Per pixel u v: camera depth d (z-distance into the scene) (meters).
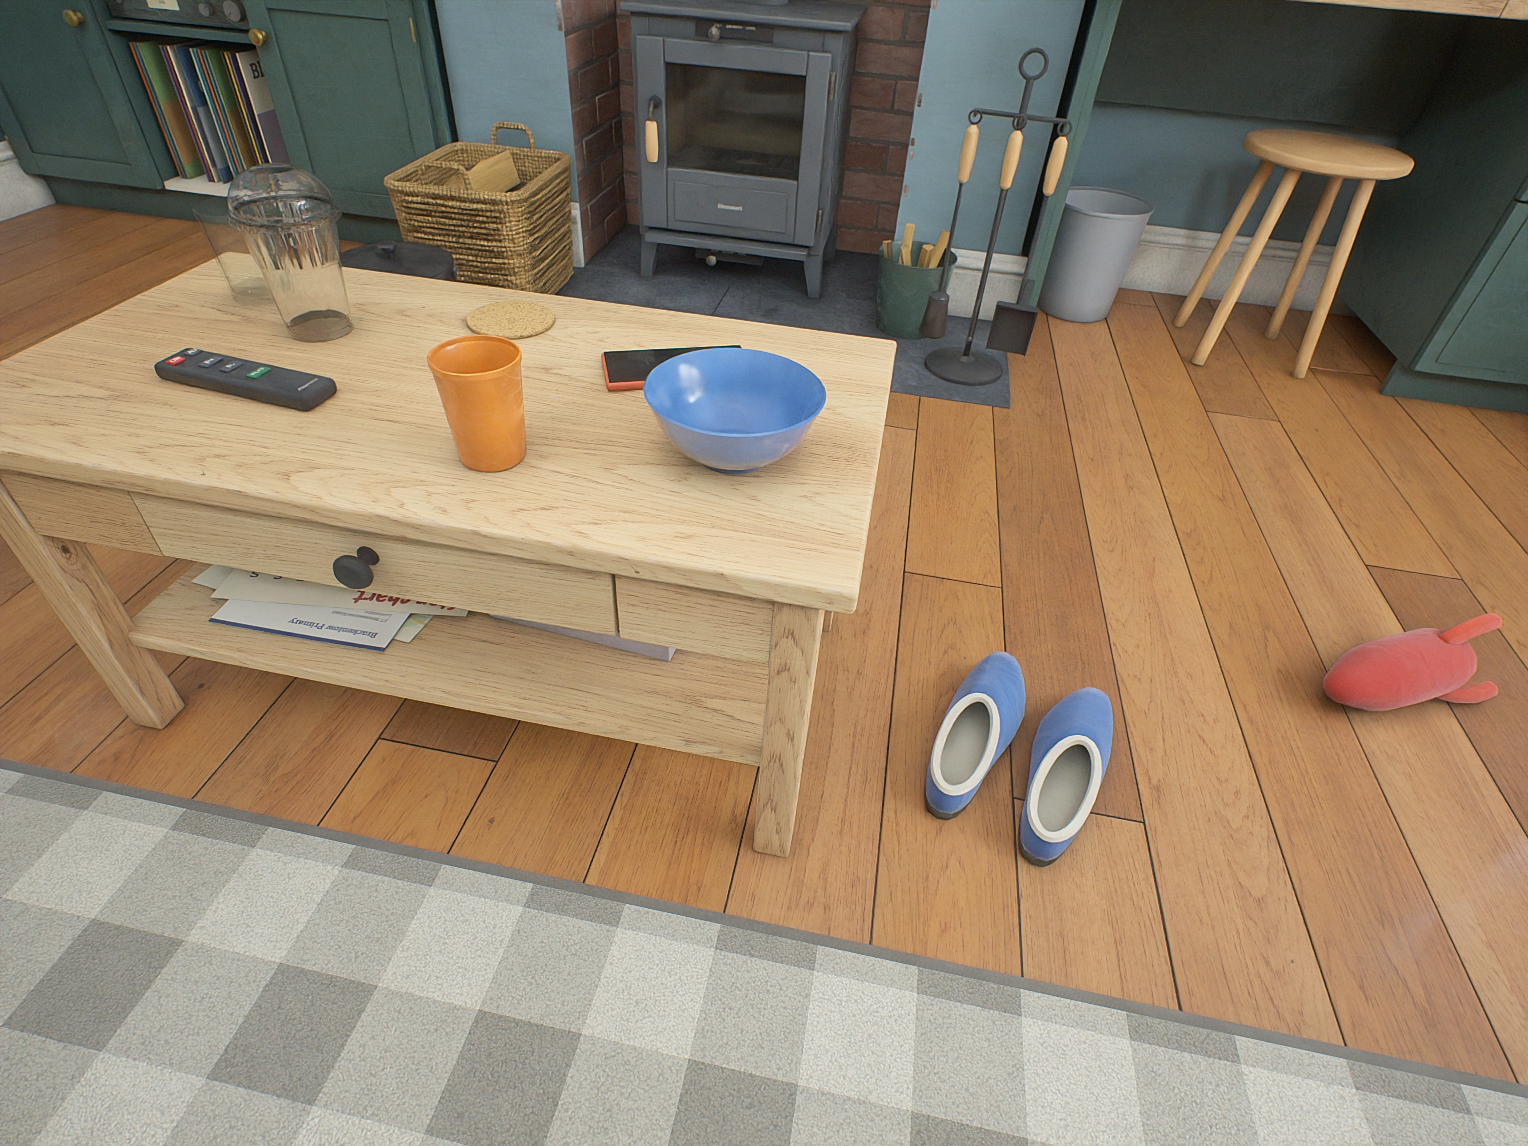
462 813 0.908
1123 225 1.899
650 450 0.726
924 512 1.398
